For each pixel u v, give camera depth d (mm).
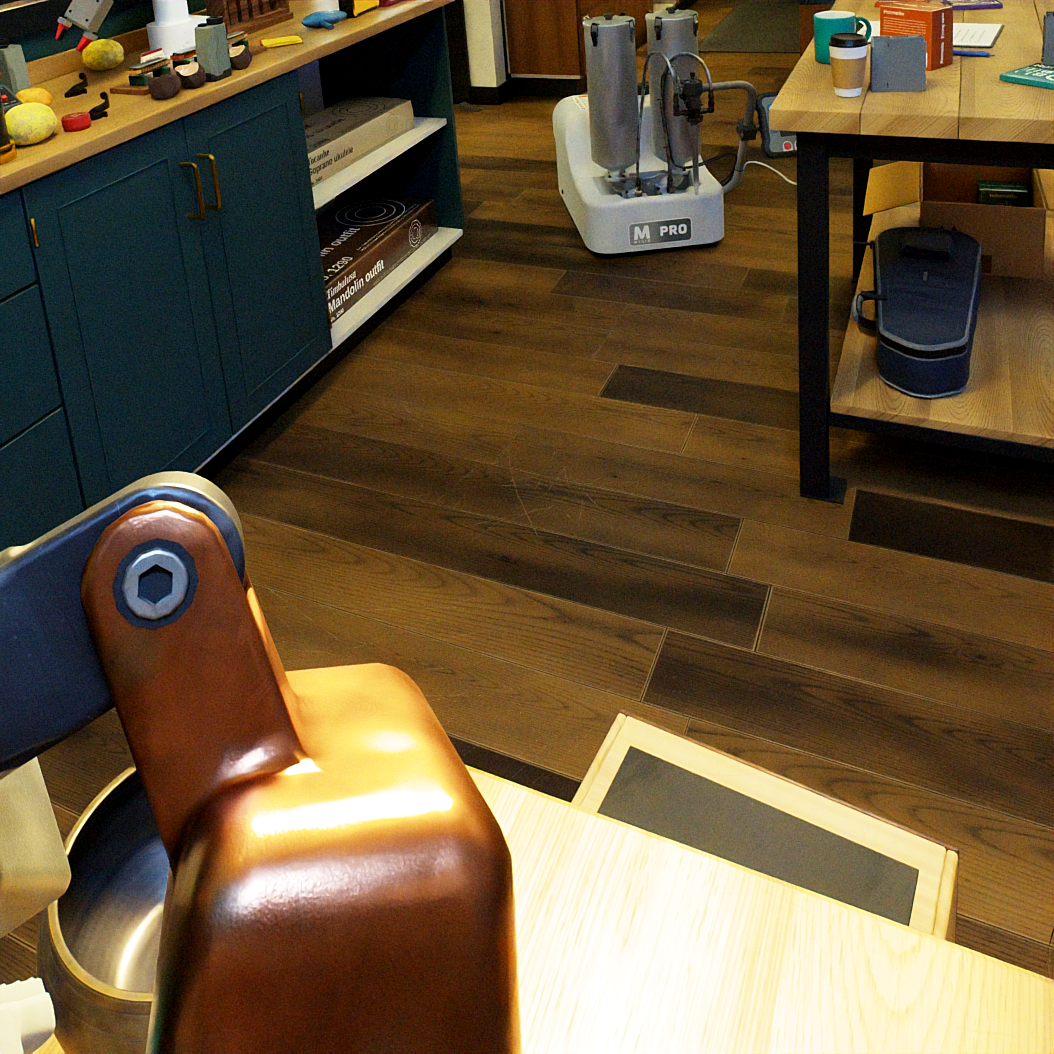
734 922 462
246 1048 97
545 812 521
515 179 3940
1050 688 1537
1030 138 1629
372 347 2751
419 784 115
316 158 2636
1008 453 1819
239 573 130
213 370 2125
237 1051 97
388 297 2811
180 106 1997
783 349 2549
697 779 921
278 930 100
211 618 124
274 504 2135
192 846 112
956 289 2088
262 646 125
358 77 3247
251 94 2214
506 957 106
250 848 105
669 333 2678
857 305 2197
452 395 2482
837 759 1456
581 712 1571
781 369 2461
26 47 2302
